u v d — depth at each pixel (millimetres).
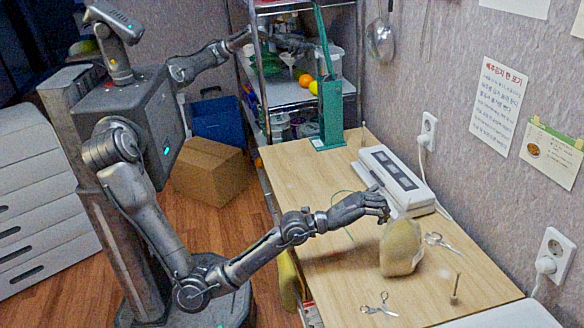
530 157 905
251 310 1747
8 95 4562
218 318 1643
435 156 1313
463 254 1115
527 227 964
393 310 980
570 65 761
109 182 994
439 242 1156
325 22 2133
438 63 1186
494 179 1046
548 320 848
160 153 1221
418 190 1255
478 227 1160
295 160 1609
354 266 1110
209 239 2439
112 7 1125
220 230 2502
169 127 1321
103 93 1155
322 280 1077
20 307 2108
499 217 1058
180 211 2700
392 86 1514
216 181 2595
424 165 1398
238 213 2631
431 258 1112
